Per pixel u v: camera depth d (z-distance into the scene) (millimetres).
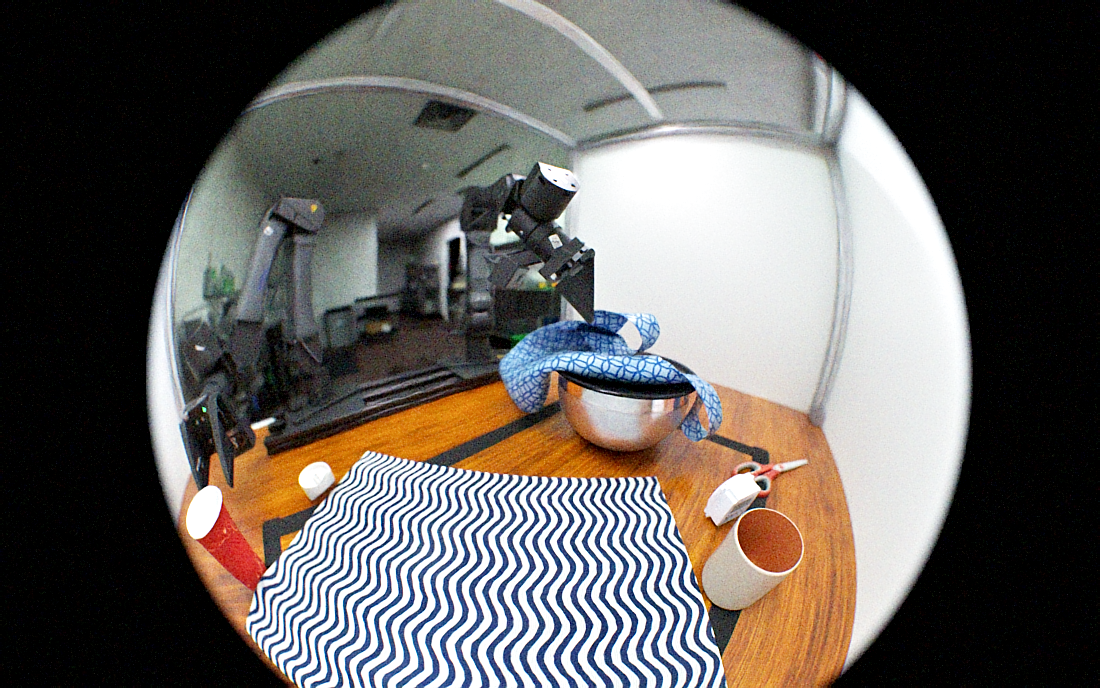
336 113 654
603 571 200
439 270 6005
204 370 86
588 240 878
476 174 2911
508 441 409
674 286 721
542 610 159
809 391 495
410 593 149
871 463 162
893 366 145
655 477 333
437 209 4428
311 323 316
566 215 863
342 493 238
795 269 453
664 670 91
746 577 119
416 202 3728
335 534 178
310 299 305
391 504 248
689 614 140
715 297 644
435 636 115
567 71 895
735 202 507
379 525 214
